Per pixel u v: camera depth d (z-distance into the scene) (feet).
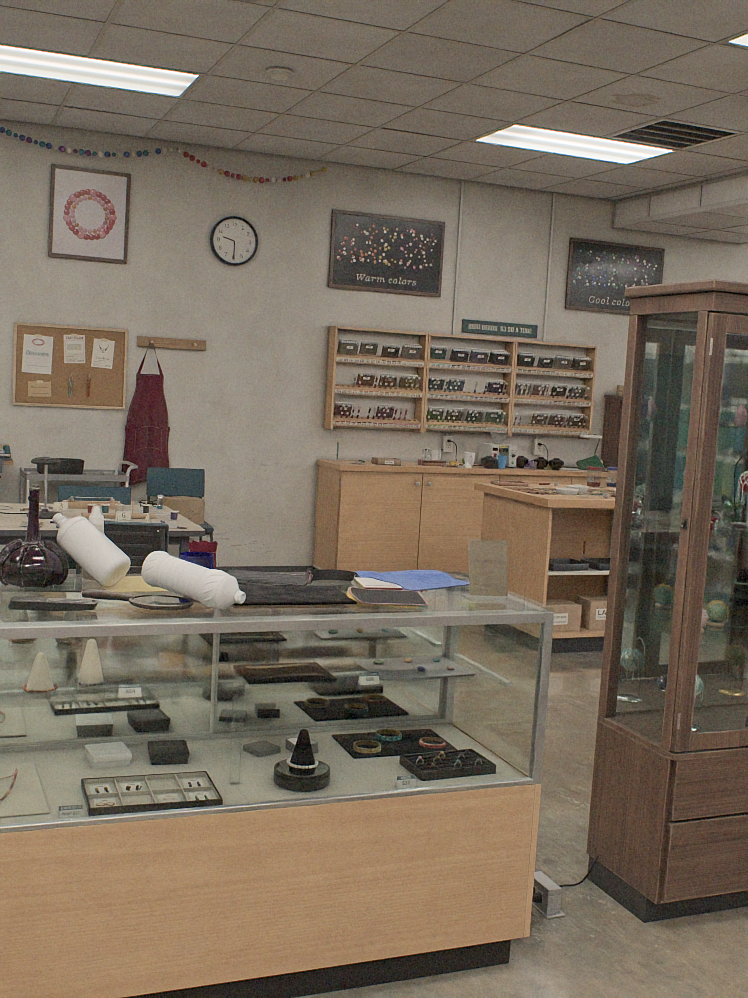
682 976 9.457
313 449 27.169
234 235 25.761
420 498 26.622
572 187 27.909
